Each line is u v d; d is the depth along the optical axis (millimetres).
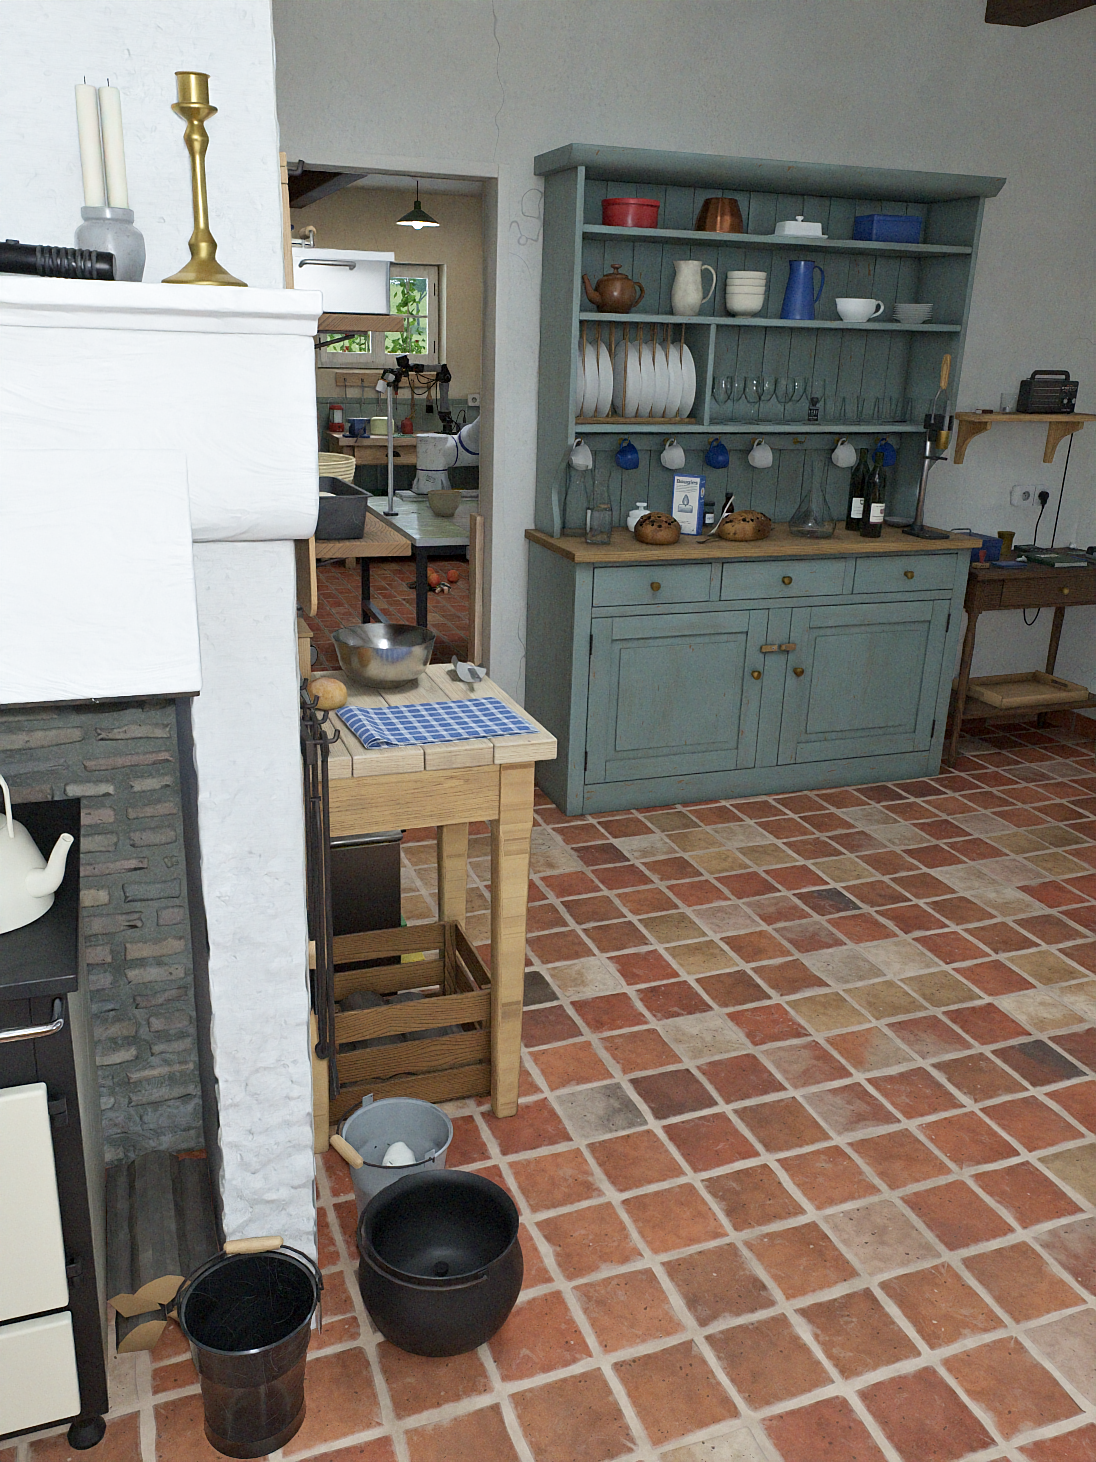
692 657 4108
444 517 5580
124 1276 1971
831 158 4240
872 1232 2255
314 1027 2319
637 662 4042
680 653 4087
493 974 2456
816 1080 2708
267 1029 1800
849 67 4164
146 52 1366
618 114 3951
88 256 1220
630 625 3987
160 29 1364
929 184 4016
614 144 3976
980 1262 2192
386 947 2768
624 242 4047
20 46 1329
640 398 4019
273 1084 1837
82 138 1303
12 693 1310
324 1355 1952
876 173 3922
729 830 4064
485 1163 2407
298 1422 1816
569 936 3316
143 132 1390
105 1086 2306
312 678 2588
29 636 1308
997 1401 1908
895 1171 2421
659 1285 2112
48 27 1332
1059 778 4656
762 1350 1986
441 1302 1851
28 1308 1629
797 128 4169
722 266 4188
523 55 3799
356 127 3701
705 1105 2607
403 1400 1874
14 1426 1682
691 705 4166
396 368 8008
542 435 4114
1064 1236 2263
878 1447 1823
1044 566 4625
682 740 4197
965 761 4807
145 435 1306
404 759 2160
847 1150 2481
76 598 1319
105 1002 2254
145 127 1389
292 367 1337
